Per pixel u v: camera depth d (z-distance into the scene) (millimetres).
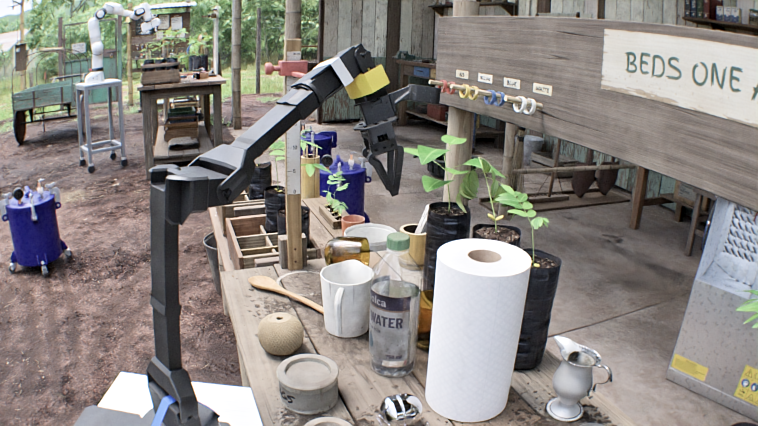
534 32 840
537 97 862
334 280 966
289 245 1158
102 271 2493
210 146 4494
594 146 749
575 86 769
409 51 6961
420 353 886
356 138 5976
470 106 1067
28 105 5552
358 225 1593
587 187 3974
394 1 6641
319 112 6786
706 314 1604
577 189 3943
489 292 642
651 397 1670
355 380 806
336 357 865
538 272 774
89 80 4267
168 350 631
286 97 725
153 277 629
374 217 3435
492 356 676
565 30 767
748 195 502
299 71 1030
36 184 4048
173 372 637
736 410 1520
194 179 577
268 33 19854
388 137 745
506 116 954
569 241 3136
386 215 3483
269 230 1599
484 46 988
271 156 5029
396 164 783
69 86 5720
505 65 934
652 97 626
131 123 7126
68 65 8780
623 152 694
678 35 564
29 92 5504
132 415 730
